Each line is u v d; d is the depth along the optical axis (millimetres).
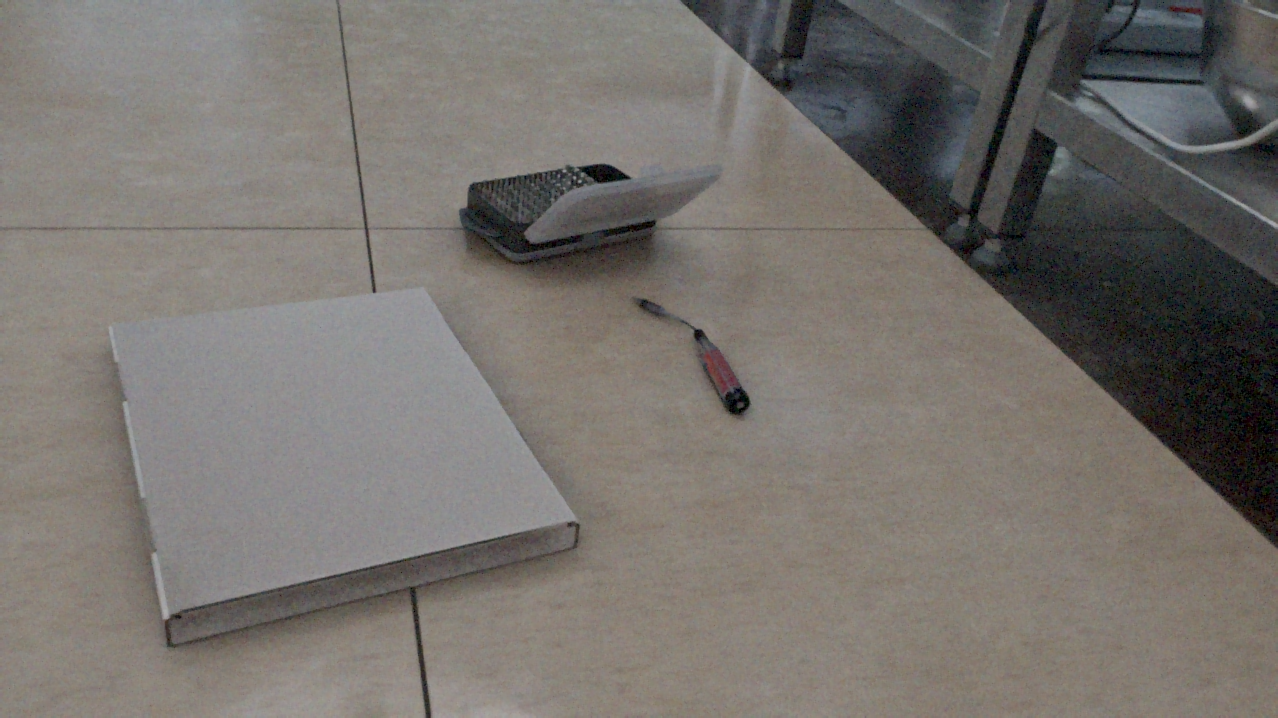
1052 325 1044
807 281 1060
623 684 600
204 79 1332
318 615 616
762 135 1411
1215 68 920
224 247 972
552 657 610
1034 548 748
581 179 1089
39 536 641
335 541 634
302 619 612
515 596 647
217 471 674
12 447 706
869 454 820
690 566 689
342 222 1044
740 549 709
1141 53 1194
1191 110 1017
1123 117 961
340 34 1559
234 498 655
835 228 1181
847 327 989
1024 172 1066
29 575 614
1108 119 956
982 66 1114
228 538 625
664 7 1933
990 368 957
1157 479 840
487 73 1489
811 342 957
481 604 638
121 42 1411
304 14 1621
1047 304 1083
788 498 762
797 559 707
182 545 616
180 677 567
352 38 1549
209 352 785
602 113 1407
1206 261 1231
